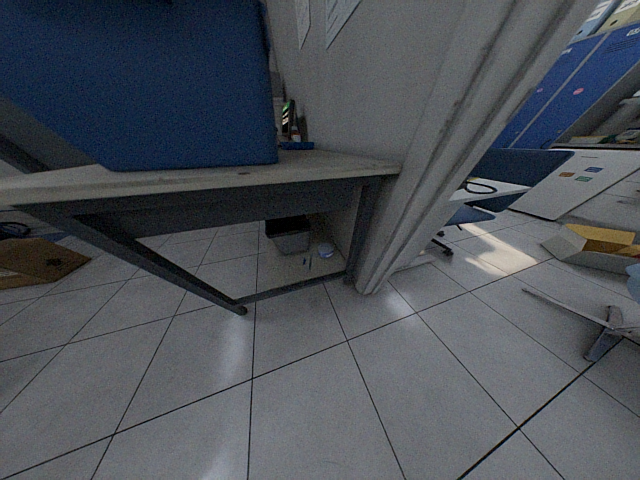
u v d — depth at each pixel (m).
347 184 0.350
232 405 0.493
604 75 1.144
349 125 0.489
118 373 0.563
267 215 0.382
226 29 0.176
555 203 1.475
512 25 0.156
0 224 1.272
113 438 0.440
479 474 0.389
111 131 0.209
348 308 0.773
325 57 0.511
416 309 0.766
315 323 0.711
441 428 0.451
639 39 1.015
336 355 0.605
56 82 0.168
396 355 0.604
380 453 0.416
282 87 1.272
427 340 0.648
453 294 0.838
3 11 0.134
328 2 0.414
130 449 0.424
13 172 1.213
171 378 0.550
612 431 0.444
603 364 0.575
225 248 1.210
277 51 1.094
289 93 1.106
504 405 0.489
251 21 0.178
